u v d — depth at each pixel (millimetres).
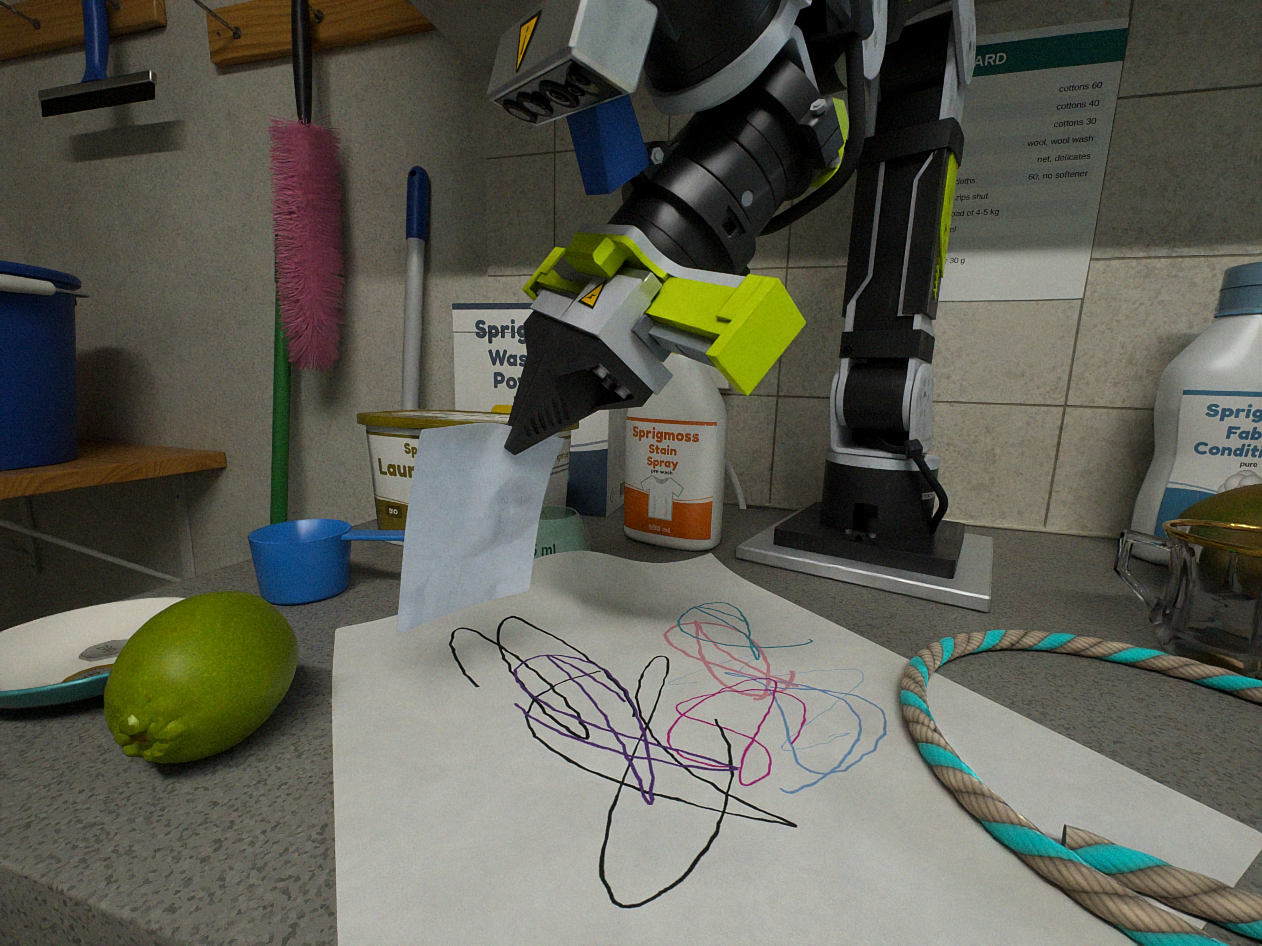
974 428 613
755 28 195
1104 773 224
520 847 181
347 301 834
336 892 163
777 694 274
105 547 1091
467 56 667
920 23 412
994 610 388
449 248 770
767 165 228
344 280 786
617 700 265
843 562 445
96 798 197
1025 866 179
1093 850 175
